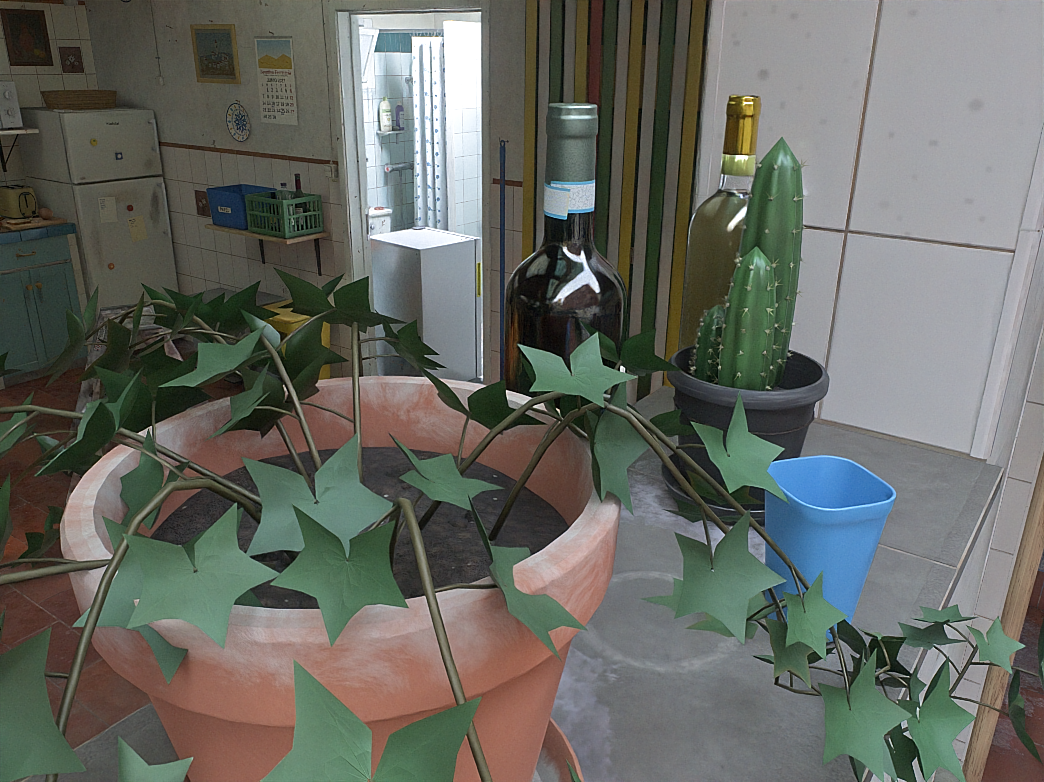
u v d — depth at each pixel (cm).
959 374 75.6
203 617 21.7
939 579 58.9
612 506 29.7
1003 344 72.6
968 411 76.0
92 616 22.0
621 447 31.0
